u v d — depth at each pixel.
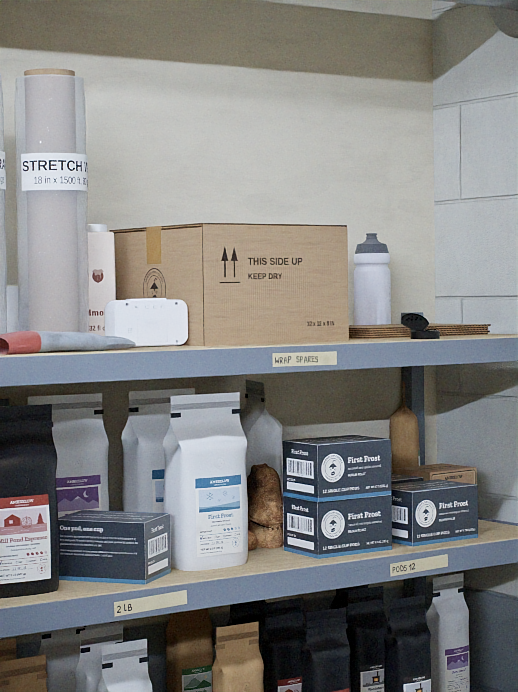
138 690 2.478
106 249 2.669
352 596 2.899
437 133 3.303
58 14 2.819
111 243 2.671
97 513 2.546
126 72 2.899
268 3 3.073
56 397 2.620
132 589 2.403
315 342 2.660
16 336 2.322
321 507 2.654
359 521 2.698
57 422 2.622
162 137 2.945
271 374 3.095
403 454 3.143
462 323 3.255
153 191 2.937
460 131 3.242
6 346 2.370
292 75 3.108
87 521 2.469
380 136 3.235
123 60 2.895
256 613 2.928
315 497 2.654
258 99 3.064
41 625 2.312
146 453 2.677
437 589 3.013
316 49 3.140
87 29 2.852
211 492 2.561
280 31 3.090
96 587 2.423
